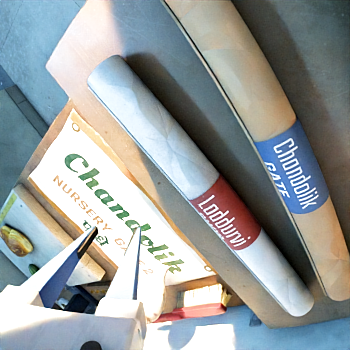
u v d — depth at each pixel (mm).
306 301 320
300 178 216
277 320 432
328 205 231
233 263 382
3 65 1434
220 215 275
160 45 241
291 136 202
